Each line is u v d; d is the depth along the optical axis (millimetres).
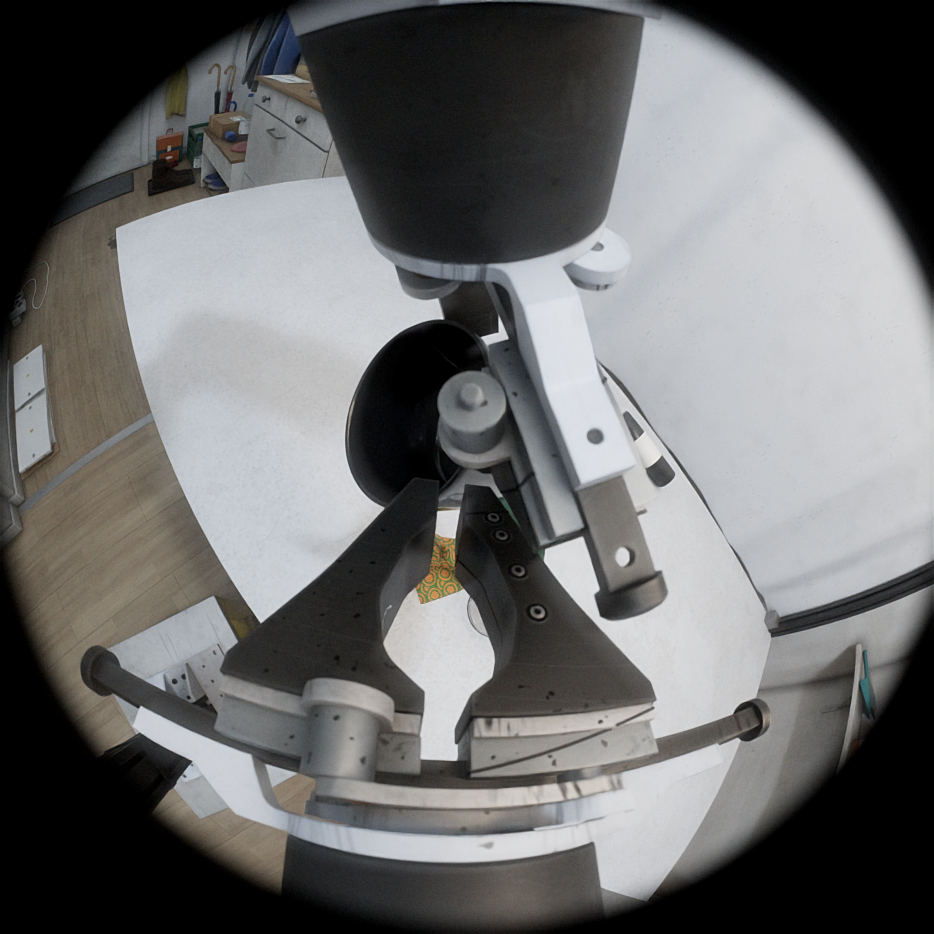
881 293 297
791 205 358
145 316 376
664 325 667
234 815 515
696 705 496
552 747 53
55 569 559
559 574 503
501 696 61
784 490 604
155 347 370
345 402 476
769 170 345
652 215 555
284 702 50
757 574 729
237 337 440
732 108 316
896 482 383
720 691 536
